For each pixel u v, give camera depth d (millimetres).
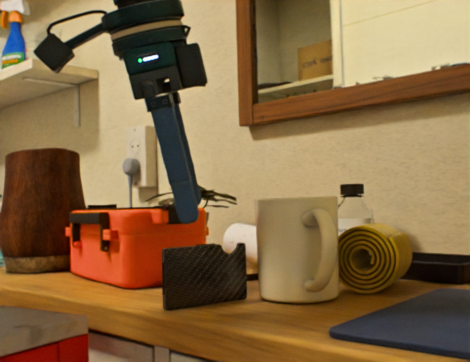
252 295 552
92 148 1376
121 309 506
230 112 1048
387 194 822
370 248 540
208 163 1087
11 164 806
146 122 1226
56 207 796
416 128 792
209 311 476
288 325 413
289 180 949
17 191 793
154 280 620
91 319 539
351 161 865
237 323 425
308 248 494
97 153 1360
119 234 620
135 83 440
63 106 1476
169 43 438
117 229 625
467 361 310
